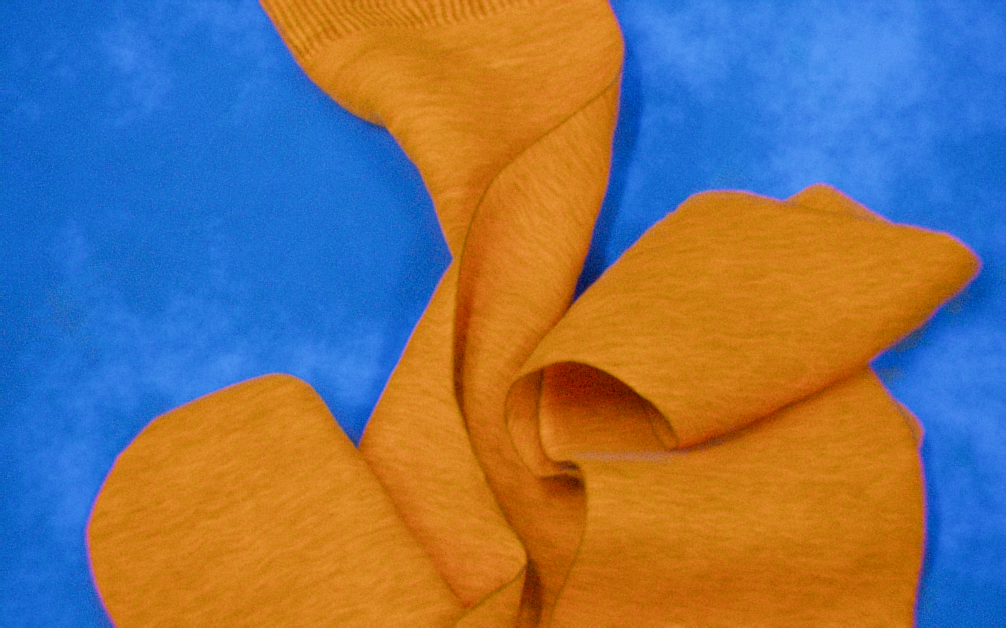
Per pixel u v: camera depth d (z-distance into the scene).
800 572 0.675
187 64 0.755
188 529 0.684
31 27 0.757
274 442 0.688
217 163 0.740
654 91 0.759
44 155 0.738
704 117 0.756
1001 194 0.750
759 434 0.694
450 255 0.731
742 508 0.670
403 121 0.731
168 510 0.686
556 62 0.757
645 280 0.701
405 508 0.687
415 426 0.694
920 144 0.756
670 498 0.665
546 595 0.679
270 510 0.682
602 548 0.661
